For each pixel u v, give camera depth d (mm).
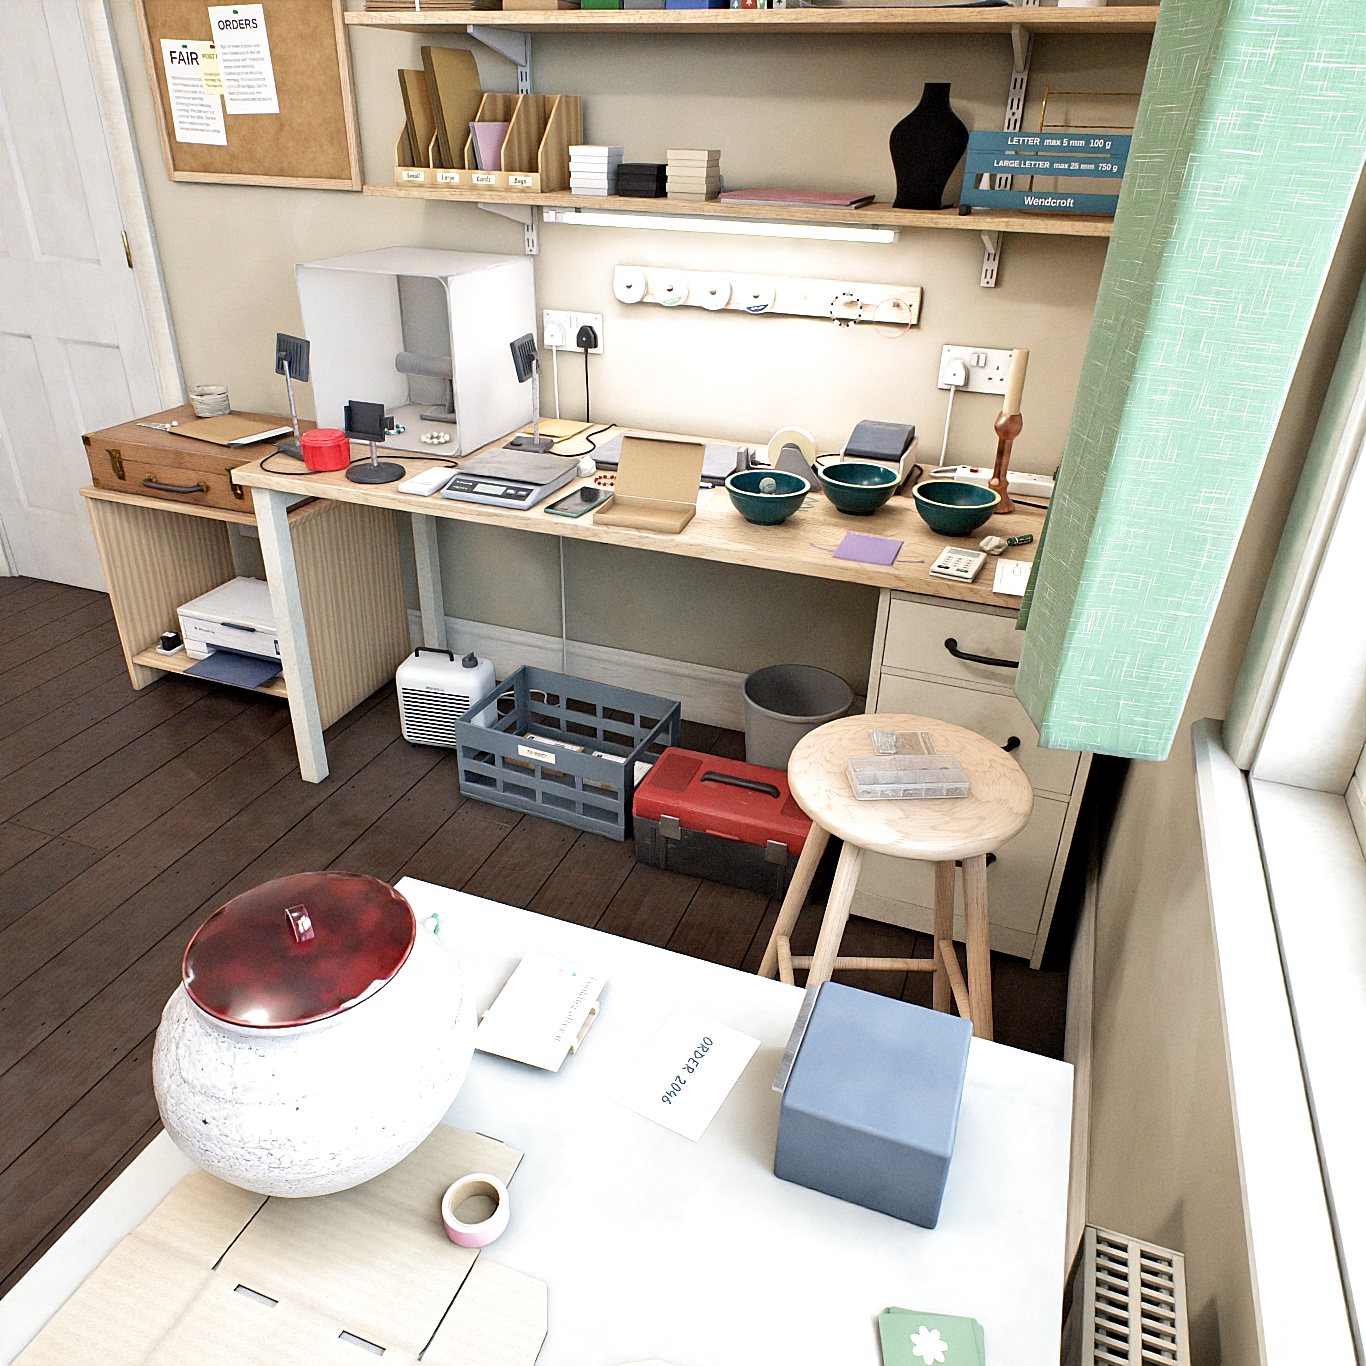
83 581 3357
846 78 1975
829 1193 699
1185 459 841
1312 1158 604
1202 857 1089
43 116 2656
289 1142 594
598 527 1845
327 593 2559
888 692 1813
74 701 2753
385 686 2860
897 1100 680
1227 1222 762
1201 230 768
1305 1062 667
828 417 2271
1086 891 1944
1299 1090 646
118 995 1855
